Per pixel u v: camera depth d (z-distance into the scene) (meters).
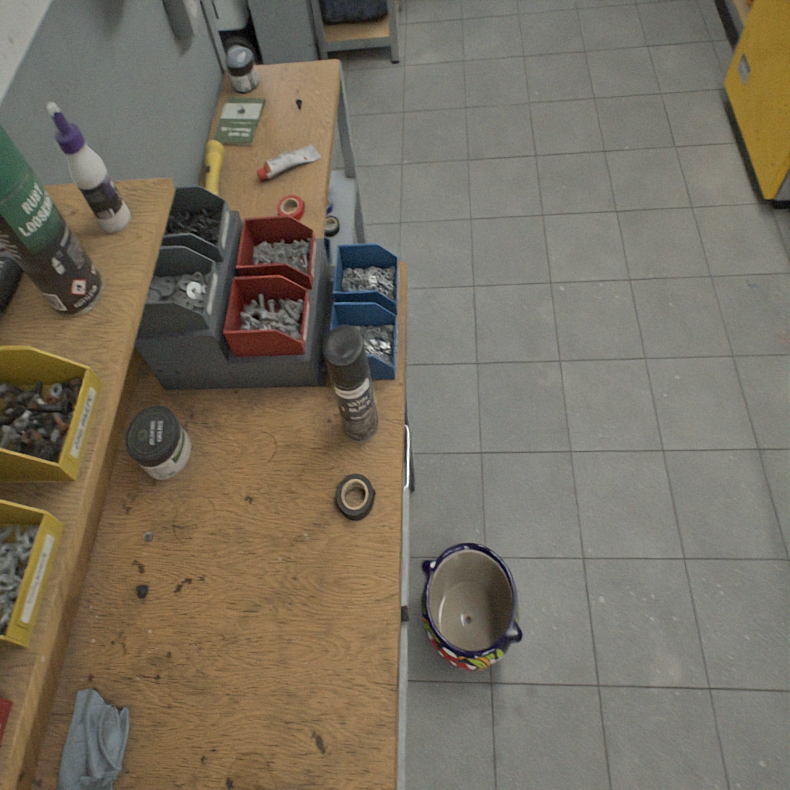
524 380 2.036
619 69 2.717
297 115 1.498
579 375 2.023
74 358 0.662
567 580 1.723
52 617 0.536
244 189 1.395
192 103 1.438
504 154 2.544
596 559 1.742
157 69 1.263
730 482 1.804
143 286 0.708
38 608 0.535
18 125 0.845
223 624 0.884
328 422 1.021
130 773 0.807
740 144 2.429
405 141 2.645
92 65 1.027
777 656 1.579
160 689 0.852
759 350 1.996
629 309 2.123
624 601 1.681
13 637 0.505
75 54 0.980
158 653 0.875
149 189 0.777
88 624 0.905
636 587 1.695
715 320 2.066
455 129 2.647
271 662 0.853
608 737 1.536
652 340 2.056
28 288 0.718
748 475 1.808
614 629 1.651
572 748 1.533
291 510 0.955
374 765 0.781
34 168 0.877
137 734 0.828
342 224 1.758
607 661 1.616
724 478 1.811
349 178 1.843
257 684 0.842
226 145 1.474
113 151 1.089
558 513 1.815
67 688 0.866
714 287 2.129
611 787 1.486
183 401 1.071
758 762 1.478
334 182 1.842
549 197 2.406
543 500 1.838
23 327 0.691
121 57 1.121
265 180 1.402
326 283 1.151
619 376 2.005
